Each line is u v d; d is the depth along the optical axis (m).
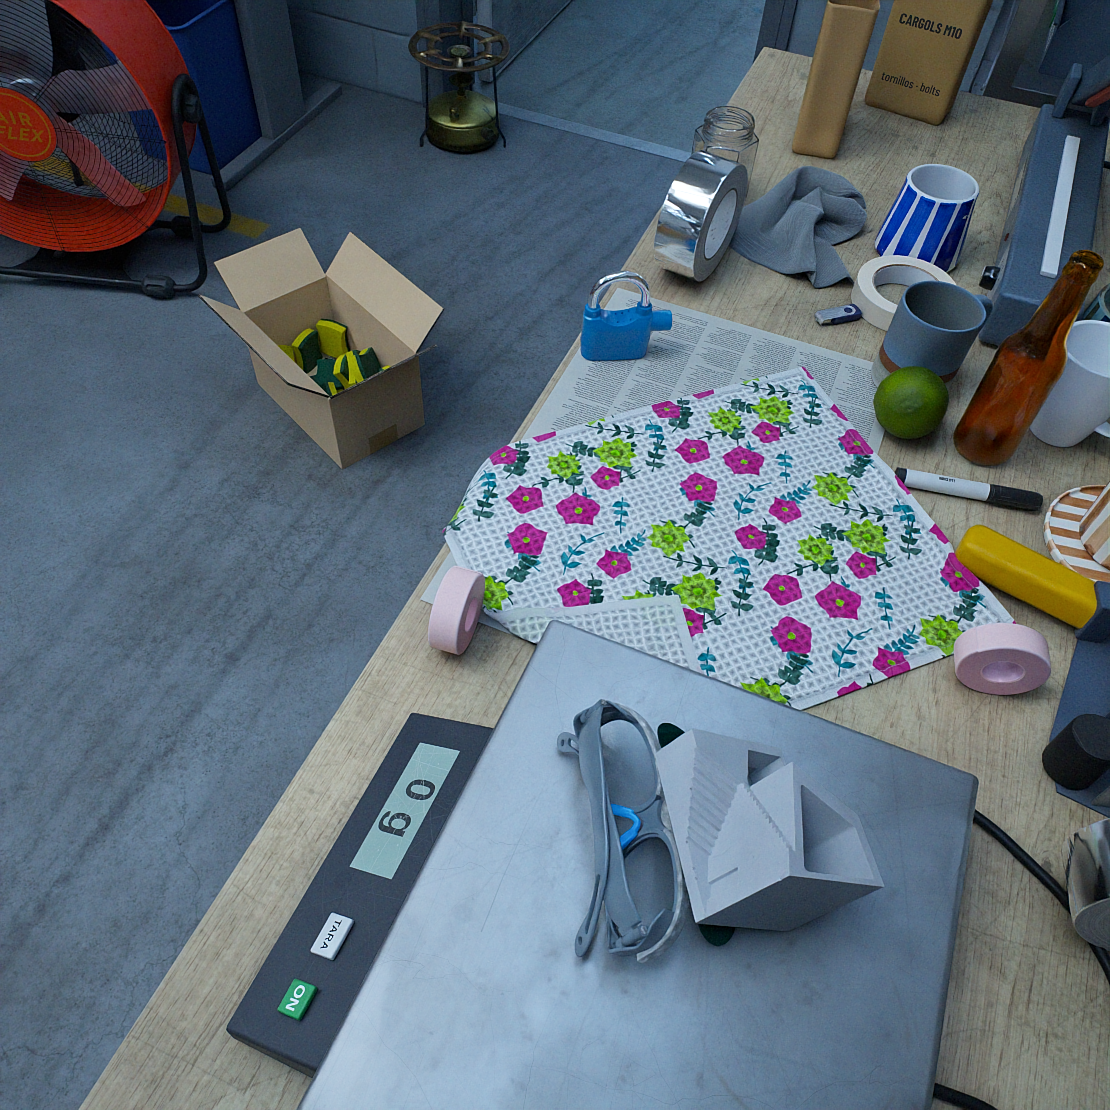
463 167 2.907
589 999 0.558
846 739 0.668
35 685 1.766
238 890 0.672
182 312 2.431
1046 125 1.243
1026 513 0.925
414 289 2.073
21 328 2.365
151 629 1.850
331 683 1.795
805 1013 0.558
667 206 1.040
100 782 1.657
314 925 0.624
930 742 0.768
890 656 0.812
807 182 1.206
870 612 0.840
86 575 1.921
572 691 0.684
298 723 1.741
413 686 0.777
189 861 1.580
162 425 2.186
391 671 0.785
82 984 1.460
